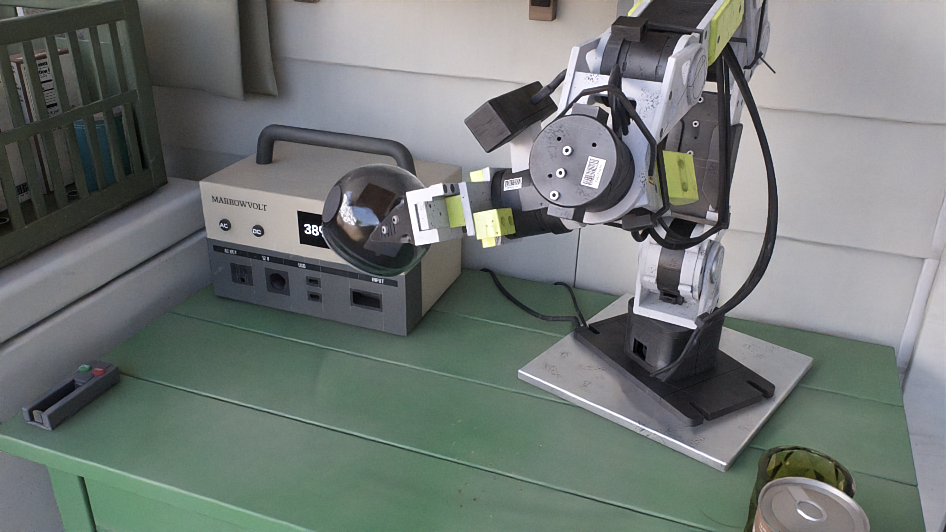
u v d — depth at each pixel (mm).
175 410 877
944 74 907
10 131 911
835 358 989
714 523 736
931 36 899
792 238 1039
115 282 1059
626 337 942
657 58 582
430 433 846
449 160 1174
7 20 886
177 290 1170
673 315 880
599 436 846
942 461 1068
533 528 726
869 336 1057
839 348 1010
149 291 1115
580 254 1164
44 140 959
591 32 1028
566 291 1136
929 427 1055
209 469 792
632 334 930
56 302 968
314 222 990
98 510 886
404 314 1000
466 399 901
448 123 1155
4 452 936
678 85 562
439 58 1113
